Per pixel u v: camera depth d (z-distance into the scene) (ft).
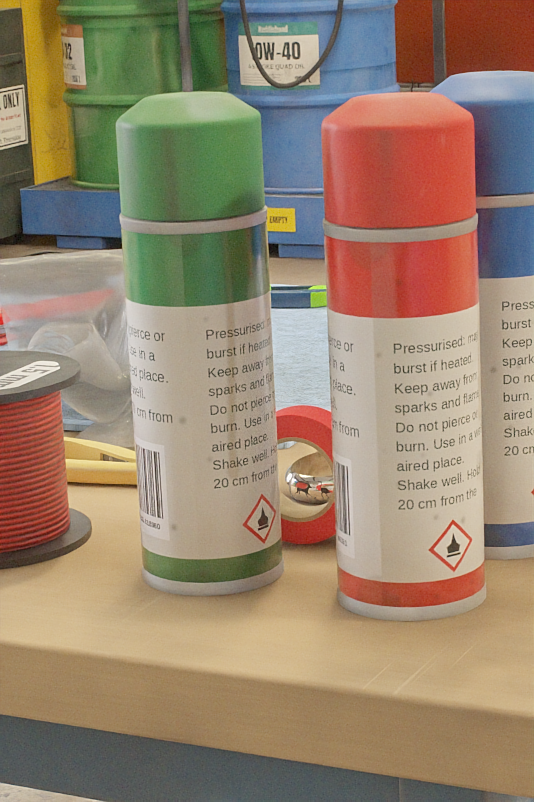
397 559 2.922
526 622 2.913
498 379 3.114
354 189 2.817
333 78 21.687
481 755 2.644
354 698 2.708
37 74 23.744
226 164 2.946
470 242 2.864
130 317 3.051
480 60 27.848
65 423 4.044
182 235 2.954
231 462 3.043
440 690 2.687
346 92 21.764
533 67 27.546
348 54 21.685
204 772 3.045
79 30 22.710
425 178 2.794
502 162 3.036
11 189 23.336
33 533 3.298
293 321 4.870
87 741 3.127
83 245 23.061
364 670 2.767
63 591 3.133
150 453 3.069
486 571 3.132
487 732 2.633
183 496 3.054
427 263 2.821
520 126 3.027
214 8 22.834
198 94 3.034
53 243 23.543
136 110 2.980
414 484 2.893
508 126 3.024
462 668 2.757
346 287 2.862
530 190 3.055
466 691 2.680
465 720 2.642
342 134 2.811
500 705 2.630
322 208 21.619
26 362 3.396
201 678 2.807
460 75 3.128
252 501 3.075
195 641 2.901
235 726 2.801
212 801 3.051
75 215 22.975
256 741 2.792
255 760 3.000
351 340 2.876
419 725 2.674
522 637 2.858
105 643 2.910
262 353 3.049
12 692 2.957
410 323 2.837
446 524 2.918
